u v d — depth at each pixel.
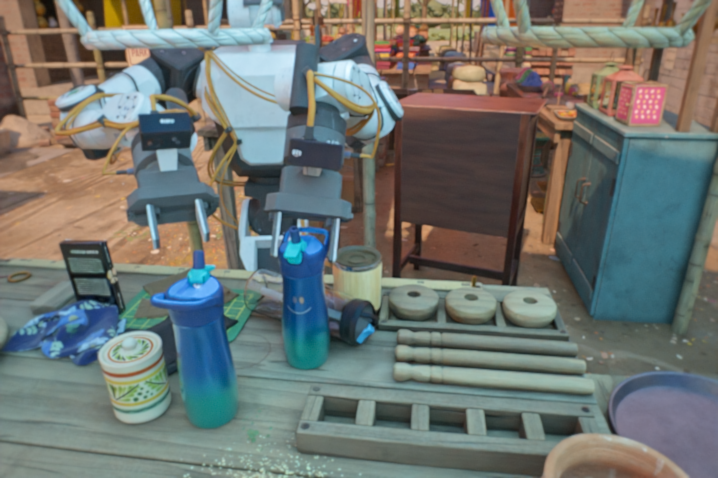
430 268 2.839
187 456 0.606
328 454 0.602
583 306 2.446
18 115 6.655
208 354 0.606
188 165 0.761
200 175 4.611
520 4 0.292
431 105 2.122
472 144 2.091
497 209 2.149
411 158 2.225
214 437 0.635
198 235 2.365
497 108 2.041
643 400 0.808
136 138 0.756
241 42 0.344
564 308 2.431
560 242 2.842
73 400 0.697
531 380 0.701
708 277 2.706
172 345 0.800
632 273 2.220
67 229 3.418
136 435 0.638
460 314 0.840
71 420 0.662
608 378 0.885
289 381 0.734
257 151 1.198
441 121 2.109
